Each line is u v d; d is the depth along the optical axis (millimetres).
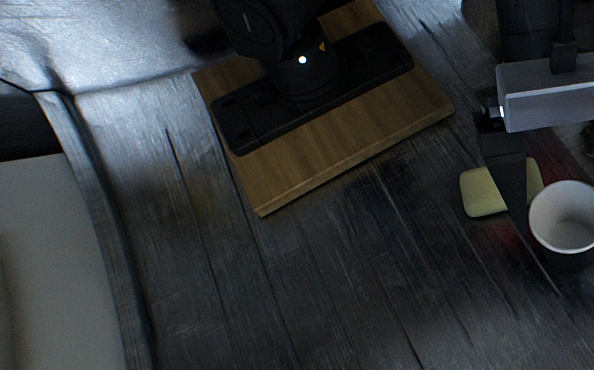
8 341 413
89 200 444
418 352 385
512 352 384
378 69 494
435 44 546
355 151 458
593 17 310
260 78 490
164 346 387
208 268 416
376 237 433
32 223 464
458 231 435
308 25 447
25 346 413
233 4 364
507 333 392
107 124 492
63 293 432
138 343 383
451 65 529
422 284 412
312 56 437
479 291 408
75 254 449
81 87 507
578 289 409
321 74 455
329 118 477
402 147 479
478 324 395
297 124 469
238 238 432
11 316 425
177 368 379
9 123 514
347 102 487
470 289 409
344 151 458
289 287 410
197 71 509
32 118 515
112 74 507
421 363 381
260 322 396
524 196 339
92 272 441
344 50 508
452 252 425
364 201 450
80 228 461
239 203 447
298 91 456
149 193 455
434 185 456
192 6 493
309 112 469
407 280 413
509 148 305
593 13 310
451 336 391
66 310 425
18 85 495
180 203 450
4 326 418
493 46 678
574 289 409
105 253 419
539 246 428
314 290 409
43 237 457
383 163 470
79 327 418
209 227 437
